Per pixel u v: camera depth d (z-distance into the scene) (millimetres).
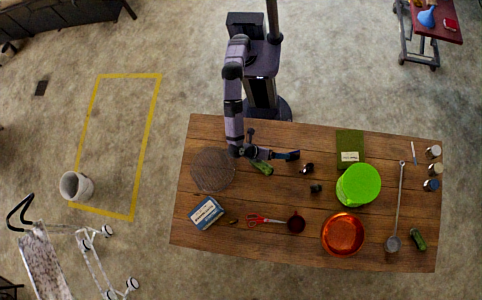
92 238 2379
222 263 2445
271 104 2422
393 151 1618
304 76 2697
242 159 1717
